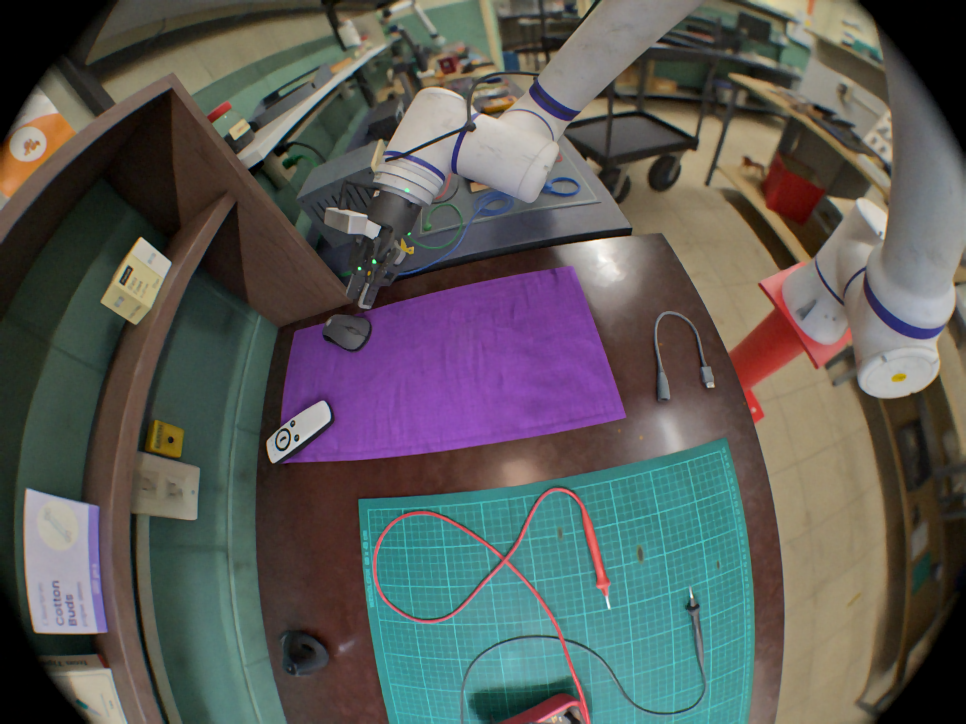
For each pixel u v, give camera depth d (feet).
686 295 1.252
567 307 1.346
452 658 0.834
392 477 1.192
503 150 1.048
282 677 0.833
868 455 2.130
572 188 1.693
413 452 1.216
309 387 1.465
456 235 1.677
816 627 1.494
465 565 0.990
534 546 0.975
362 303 1.372
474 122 1.020
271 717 0.659
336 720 0.719
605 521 0.959
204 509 0.956
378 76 4.248
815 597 1.718
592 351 1.237
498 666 0.795
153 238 0.816
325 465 1.271
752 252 3.917
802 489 2.413
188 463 0.943
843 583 1.589
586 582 0.882
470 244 1.640
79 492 0.396
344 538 1.116
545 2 9.241
